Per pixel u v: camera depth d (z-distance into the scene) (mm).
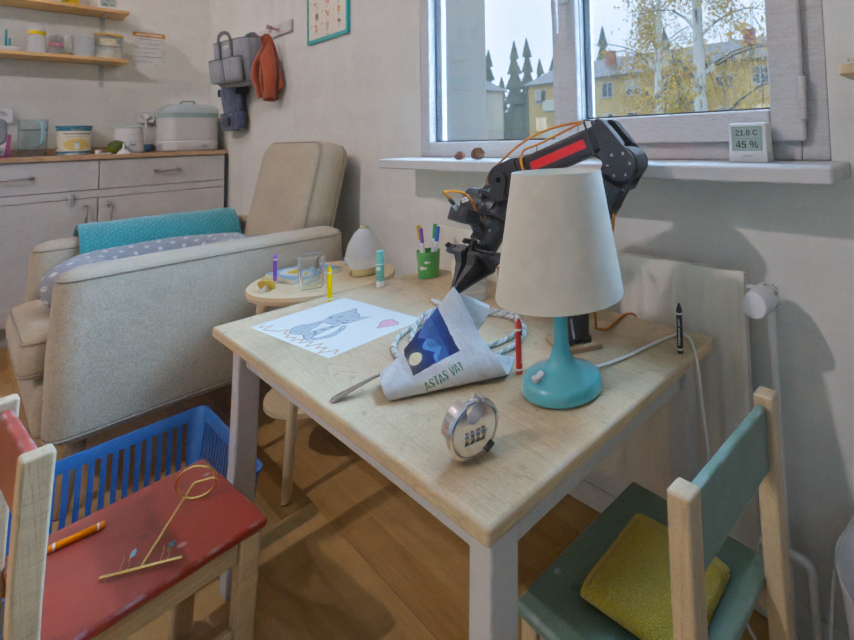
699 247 1037
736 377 919
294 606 987
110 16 2892
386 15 1874
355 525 1168
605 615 638
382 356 879
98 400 1285
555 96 1311
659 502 817
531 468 572
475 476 562
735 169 846
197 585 763
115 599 706
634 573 668
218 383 1472
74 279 1271
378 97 1895
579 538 752
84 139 2733
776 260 936
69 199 2470
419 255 1360
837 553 737
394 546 1104
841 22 876
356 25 2024
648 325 984
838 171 781
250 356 912
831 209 878
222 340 1011
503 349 873
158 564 750
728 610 641
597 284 685
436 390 755
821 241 887
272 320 1077
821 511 877
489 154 1474
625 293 1081
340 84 2100
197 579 763
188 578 755
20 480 627
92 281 1285
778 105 921
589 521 1147
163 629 966
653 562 684
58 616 688
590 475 1201
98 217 2547
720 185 1012
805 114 884
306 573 1054
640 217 1133
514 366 825
